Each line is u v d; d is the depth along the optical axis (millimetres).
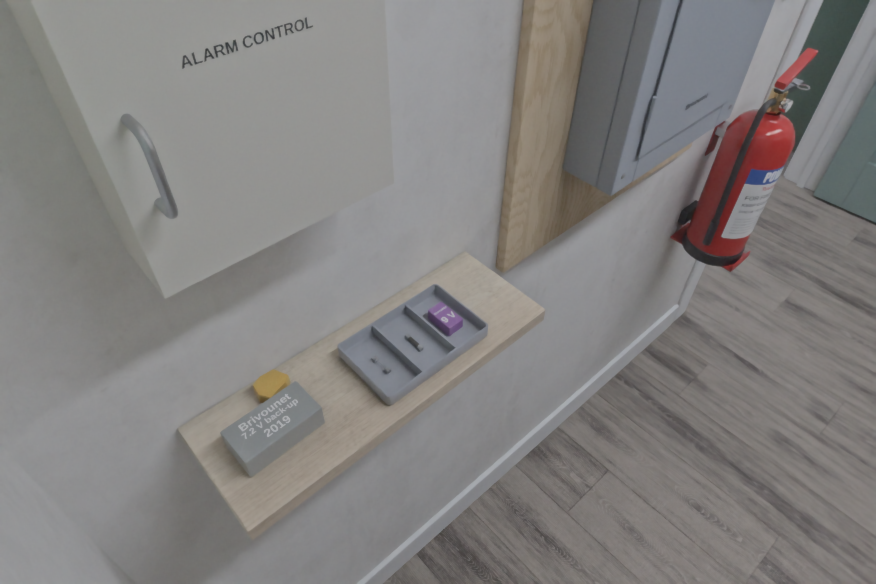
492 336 829
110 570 722
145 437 701
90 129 396
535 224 1029
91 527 720
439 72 705
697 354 2054
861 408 1906
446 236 899
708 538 1615
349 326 840
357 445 710
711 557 1582
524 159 895
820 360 2040
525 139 868
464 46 709
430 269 918
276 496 666
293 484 676
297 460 696
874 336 2116
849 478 1739
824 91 2707
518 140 859
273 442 675
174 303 625
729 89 1016
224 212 503
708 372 2001
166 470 757
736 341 2095
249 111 468
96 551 711
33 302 521
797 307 2211
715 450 1799
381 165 601
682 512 1665
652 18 748
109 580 681
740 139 1334
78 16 357
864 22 2271
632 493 1703
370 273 822
